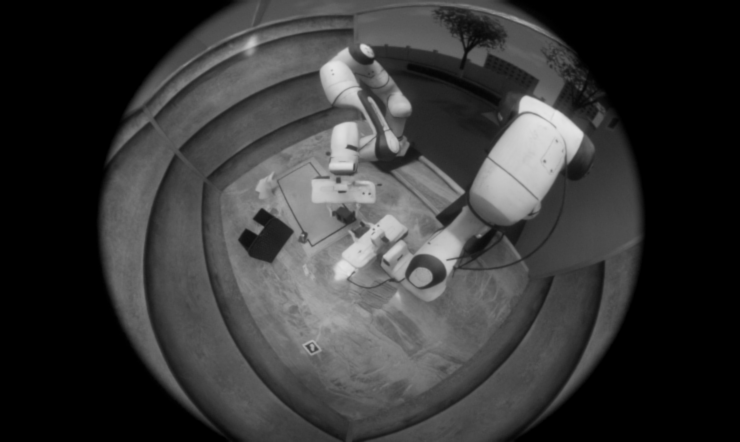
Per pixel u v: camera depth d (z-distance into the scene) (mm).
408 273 337
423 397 317
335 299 570
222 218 720
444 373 399
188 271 292
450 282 595
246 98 470
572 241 529
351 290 588
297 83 588
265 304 538
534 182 115
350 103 361
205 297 312
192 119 303
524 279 568
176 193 340
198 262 372
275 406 152
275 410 133
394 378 407
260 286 572
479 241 646
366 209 743
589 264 174
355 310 552
